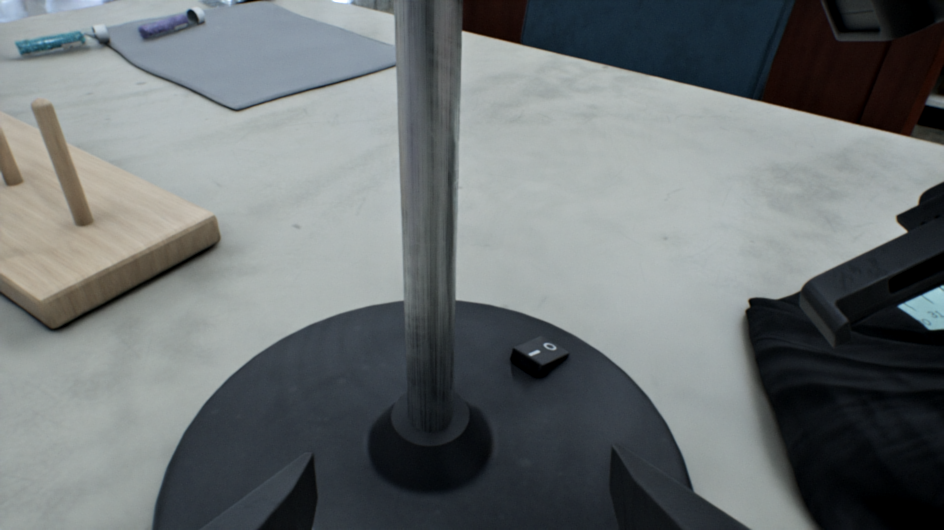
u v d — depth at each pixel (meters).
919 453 0.200
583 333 0.289
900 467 0.200
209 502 0.190
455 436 0.190
